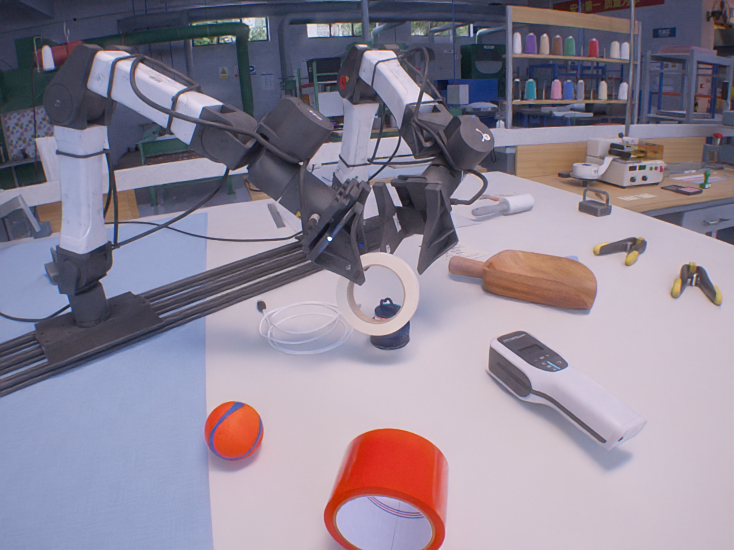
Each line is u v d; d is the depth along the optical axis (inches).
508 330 27.93
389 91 30.47
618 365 23.50
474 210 49.47
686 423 18.66
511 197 51.46
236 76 397.31
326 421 21.10
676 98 320.12
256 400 22.79
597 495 15.79
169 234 52.41
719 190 69.19
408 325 26.79
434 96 341.36
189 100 21.01
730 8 285.97
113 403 22.63
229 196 233.67
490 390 22.54
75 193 24.45
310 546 14.79
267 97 413.02
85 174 24.09
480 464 17.99
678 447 17.39
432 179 26.12
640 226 45.92
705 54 101.84
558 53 89.11
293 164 22.16
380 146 79.98
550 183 76.32
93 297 27.74
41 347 26.67
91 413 21.79
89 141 23.52
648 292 31.39
